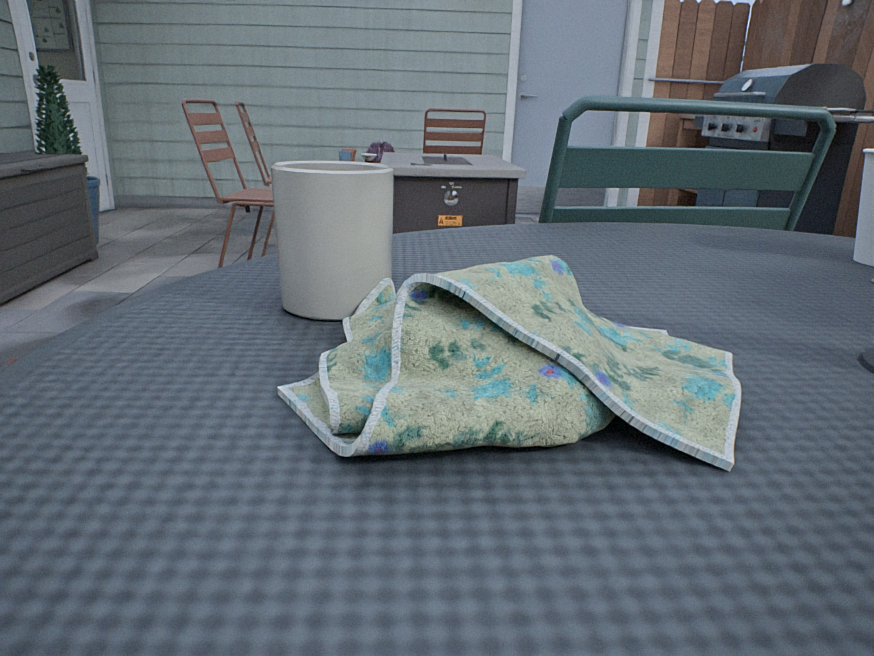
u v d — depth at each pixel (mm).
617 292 510
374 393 267
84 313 2705
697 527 219
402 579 190
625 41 5284
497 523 217
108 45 5061
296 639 168
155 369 335
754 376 350
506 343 279
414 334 277
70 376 324
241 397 306
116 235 4304
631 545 209
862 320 456
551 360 272
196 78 5178
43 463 245
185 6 4992
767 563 201
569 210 863
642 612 180
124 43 5063
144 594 181
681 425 268
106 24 5007
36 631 167
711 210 894
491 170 2977
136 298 456
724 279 560
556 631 173
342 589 186
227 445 262
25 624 169
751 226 920
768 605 184
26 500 222
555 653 166
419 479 241
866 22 3914
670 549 207
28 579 185
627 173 842
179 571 191
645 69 5303
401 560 198
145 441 264
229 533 209
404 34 5140
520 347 277
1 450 253
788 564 201
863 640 172
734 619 178
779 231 817
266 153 5409
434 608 180
